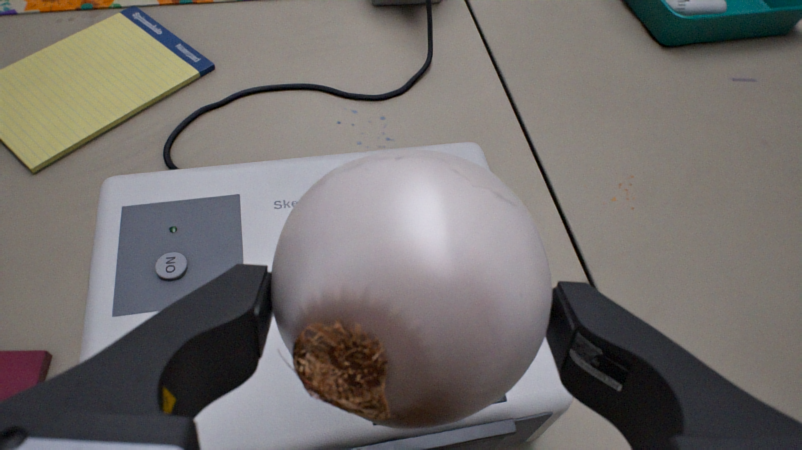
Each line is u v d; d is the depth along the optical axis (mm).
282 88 601
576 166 576
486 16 712
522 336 137
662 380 123
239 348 136
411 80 619
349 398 140
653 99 646
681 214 550
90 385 107
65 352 422
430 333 126
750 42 731
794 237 546
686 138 614
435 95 619
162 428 88
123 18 641
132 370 112
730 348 470
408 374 131
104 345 328
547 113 617
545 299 143
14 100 555
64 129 538
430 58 631
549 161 576
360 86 618
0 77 572
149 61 602
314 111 590
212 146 551
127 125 558
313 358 137
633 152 594
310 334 135
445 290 125
